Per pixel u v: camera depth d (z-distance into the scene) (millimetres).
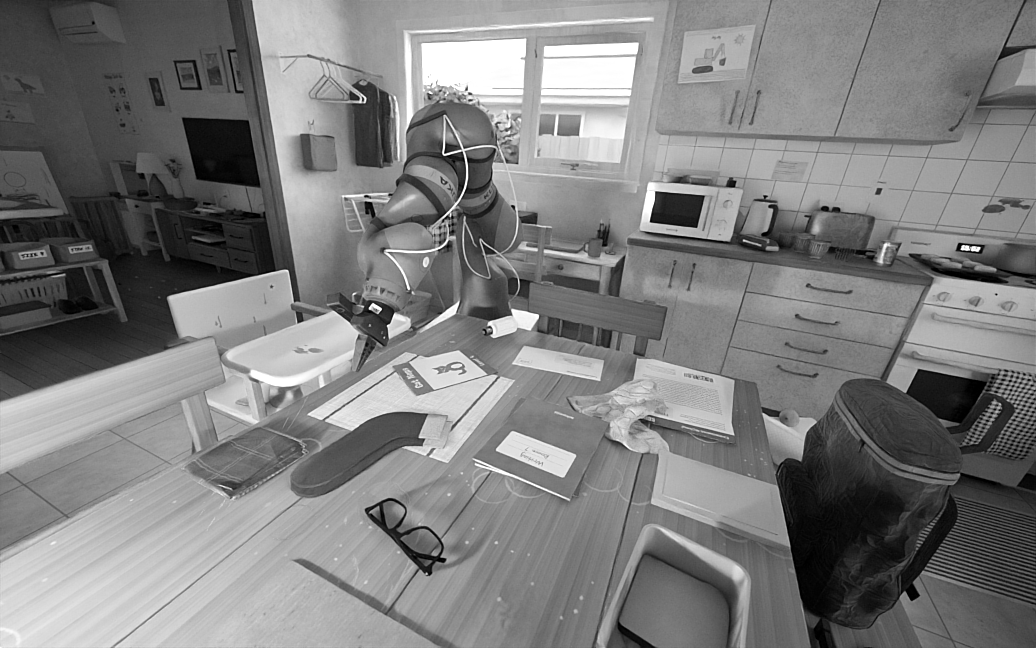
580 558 540
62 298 2914
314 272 3064
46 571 479
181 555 508
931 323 1690
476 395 888
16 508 1409
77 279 3576
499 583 501
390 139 2947
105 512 558
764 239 1907
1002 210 1919
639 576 503
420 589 488
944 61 1620
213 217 3757
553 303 1197
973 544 1523
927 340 1715
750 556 559
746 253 1883
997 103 1708
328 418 779
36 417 559
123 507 567
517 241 1407
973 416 718
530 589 496
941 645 1185
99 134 4737
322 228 3044
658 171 2462
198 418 765
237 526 551
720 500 634
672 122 2071
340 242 3226
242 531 544
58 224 3800
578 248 2423
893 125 1742
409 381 917
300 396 1132
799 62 1797
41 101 4424
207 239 3884
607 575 520
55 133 4567
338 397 846
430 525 572
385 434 735
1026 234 1914
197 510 570
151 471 1602
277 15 2428
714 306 2042
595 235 2758
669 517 613
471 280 1453
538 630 454
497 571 515
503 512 601
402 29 2813
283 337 1069
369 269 877
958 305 1639
